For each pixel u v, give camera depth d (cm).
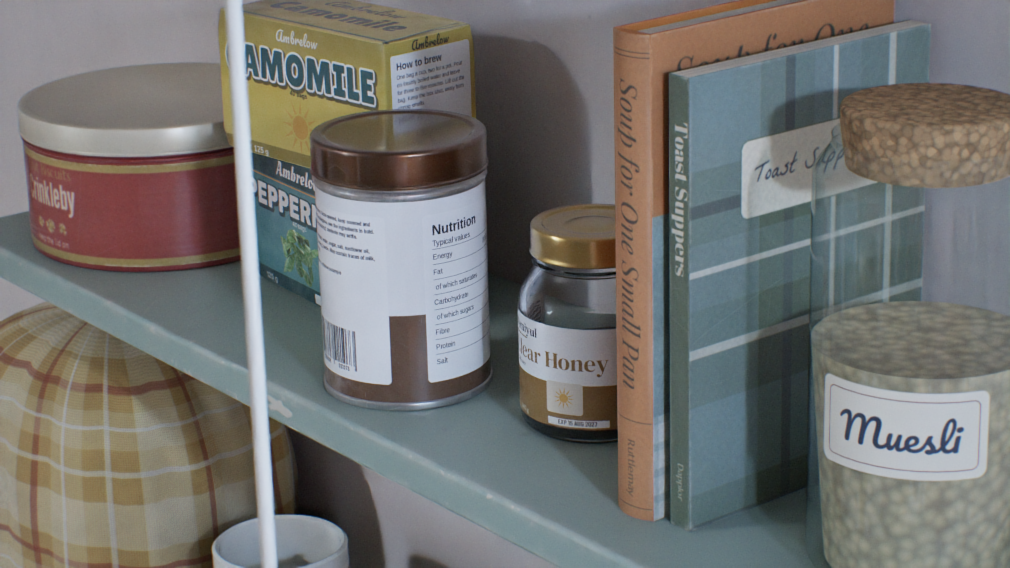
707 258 94.6
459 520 141.0
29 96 138.9
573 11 121.4
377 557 149.7
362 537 150.7
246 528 141.0
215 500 143.1
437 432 109.2
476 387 113.5
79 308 131.7
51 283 134.0
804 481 101.8
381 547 149.1
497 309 125.9
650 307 95.8
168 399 142.3
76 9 167.0
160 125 131.7
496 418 110.7
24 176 180.2
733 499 99.1
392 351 110.9
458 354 112.0
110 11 162.8
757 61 93.9
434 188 108.8
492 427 109.6
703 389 96.2
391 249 109.3
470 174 109.9
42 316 150.0
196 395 143.6
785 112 95.5
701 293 94.8
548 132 125.4
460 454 106.5
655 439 97.7
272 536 38.7
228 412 144.1
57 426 142.5
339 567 136.8
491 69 128.3
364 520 150.0
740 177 94.7
